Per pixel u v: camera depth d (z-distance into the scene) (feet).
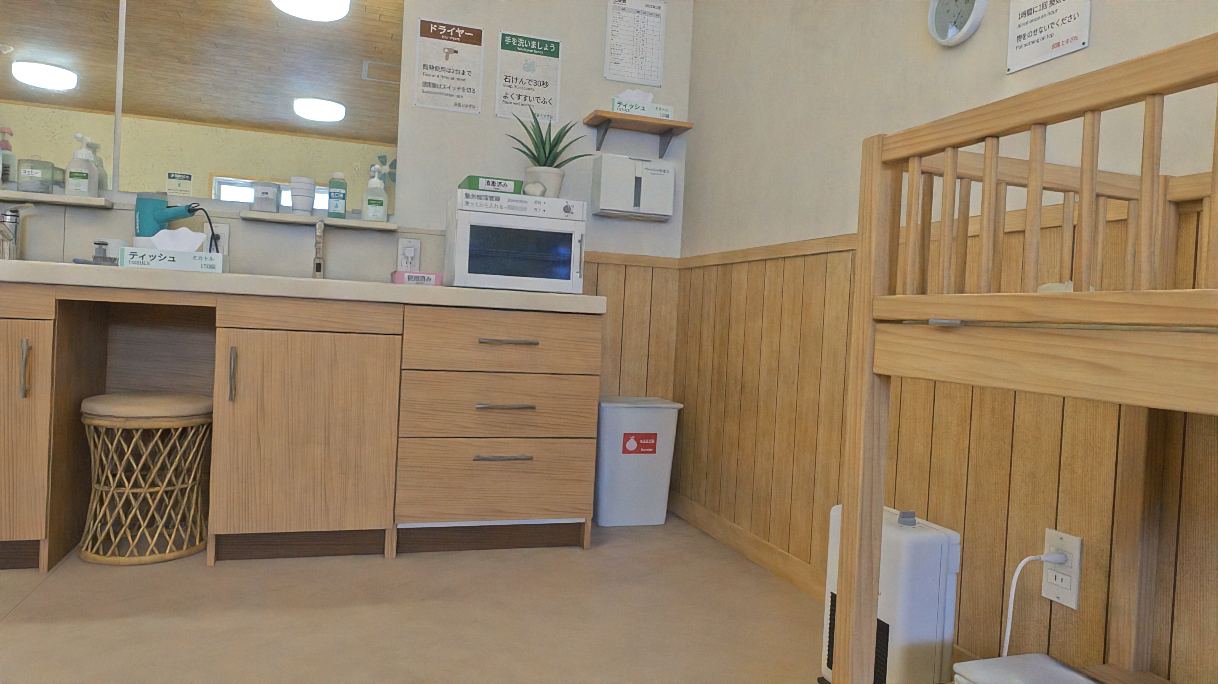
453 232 8.060
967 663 3.572
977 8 5.212
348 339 7.025
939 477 5.457
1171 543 3.941
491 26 8.960
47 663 4.858
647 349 9.674
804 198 7.197
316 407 6.961
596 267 9.438
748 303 8.093
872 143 3.450
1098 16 4.452
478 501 7.432
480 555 7.483
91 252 7.753
